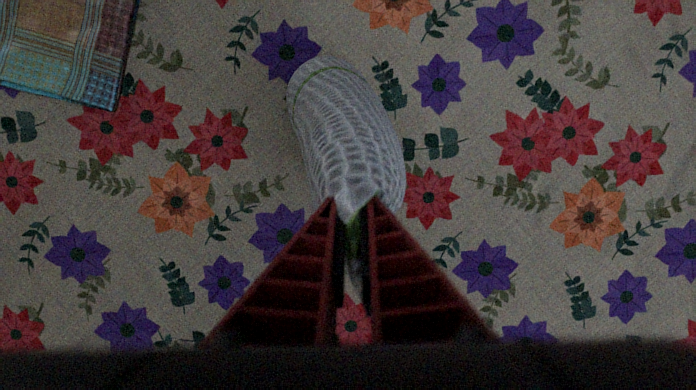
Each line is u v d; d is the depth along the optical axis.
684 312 0.577
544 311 0.576
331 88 0.301
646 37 0.535
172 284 0.568
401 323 0.087
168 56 0.535
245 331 0.092
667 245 0.566
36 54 0.521
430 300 0.099
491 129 0.547
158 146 0.547
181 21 0.530
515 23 0.532
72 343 0.577
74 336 0.576
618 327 0.579
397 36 0.533
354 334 0.578
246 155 0.549
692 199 0.559
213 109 0.542
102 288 0.568
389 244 0.113
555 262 0.568
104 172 0.551
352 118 0.220
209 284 0.569
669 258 0.568
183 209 0.557
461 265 0.568
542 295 0.573
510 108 0.544
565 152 0.551
